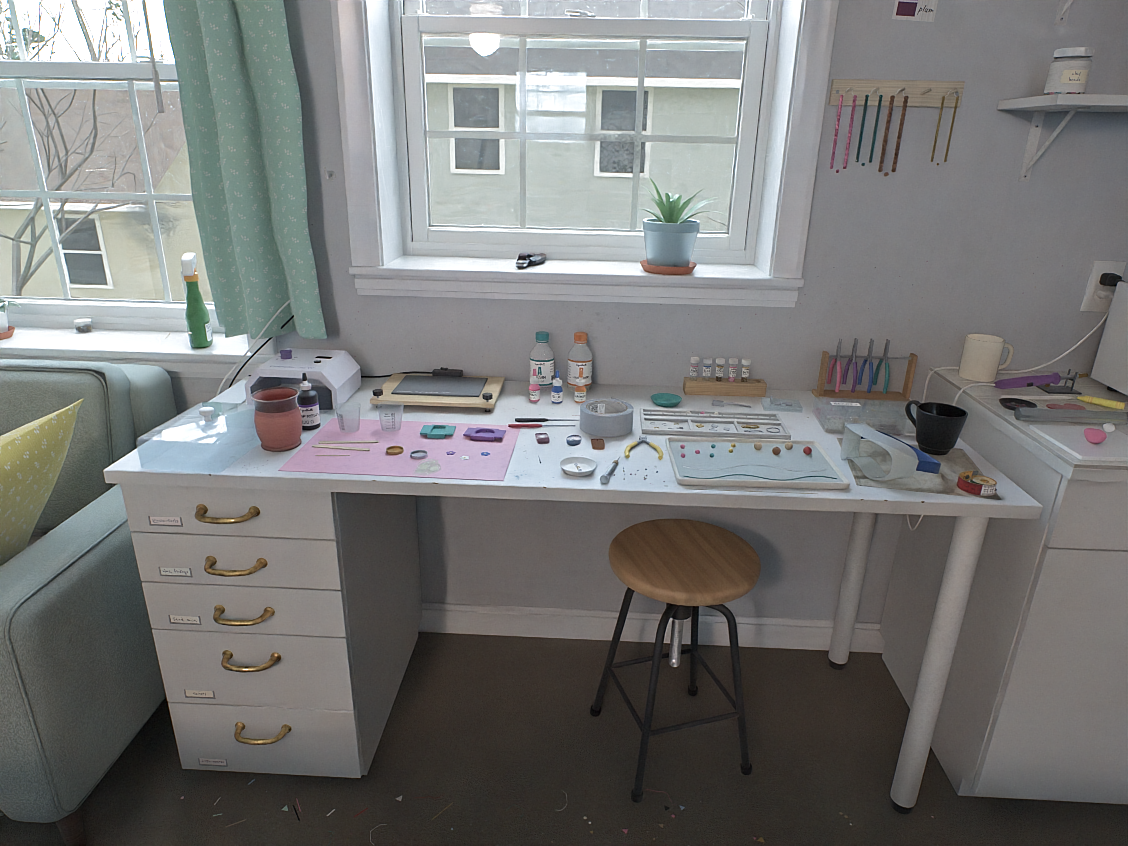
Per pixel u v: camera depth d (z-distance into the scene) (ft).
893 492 4.158
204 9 4.702
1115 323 5.127
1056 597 4.375
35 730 4.067
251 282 5.368
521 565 6.604
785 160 5.275
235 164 5.059
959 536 4.331
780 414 5.345
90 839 4.775
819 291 5.609
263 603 4.578
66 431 4.537
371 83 5.232
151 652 5.050
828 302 5.636
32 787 4.170
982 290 5.549
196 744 5.023
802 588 6.553
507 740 5.638
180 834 4.822
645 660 5.773
